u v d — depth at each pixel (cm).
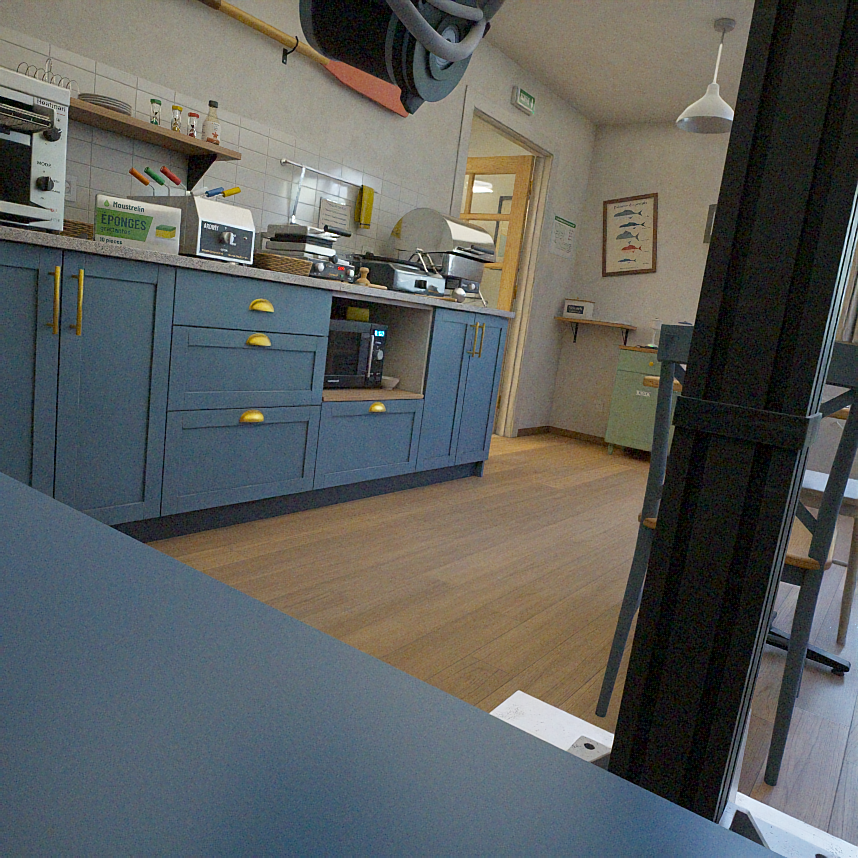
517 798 13.0
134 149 242.3
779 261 32.6
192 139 238.0
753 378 33.6
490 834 11.9
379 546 239.8
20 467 174.0
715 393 35.5
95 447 189.2
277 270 233.7
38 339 170.5
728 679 35.2
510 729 15.2
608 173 521.3
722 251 34.1
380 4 33.5
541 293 508.4
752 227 34.0
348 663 17.1
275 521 251.7
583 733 60.1
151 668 15.7
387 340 318.2
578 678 165.3
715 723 35.7
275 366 235.5
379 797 12.5
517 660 170.4
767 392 33.4
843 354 119.6
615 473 429.3
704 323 34.8
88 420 186.0
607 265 525.2
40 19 210.6
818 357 31.9
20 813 11.0
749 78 32.8
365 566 219.4
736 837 12.6
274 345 232.3
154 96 244.0
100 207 189.7
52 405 176.6
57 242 166.1
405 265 302.8
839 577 273.6
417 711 15.4
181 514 223.0
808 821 123.5
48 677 14.8
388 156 348.0
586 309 520.7
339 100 314.4
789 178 32.1
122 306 187.1
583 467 435.2
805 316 32.1
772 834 48.7
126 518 200.5
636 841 12.2
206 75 259.1
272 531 240.5
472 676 159.8
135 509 202.3
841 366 119.9
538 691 156.9
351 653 17.6
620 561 258.1
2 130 164.4
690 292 490.8
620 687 163.6
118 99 215.4
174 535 222.4
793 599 240.9
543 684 160.4
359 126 327.7
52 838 10.6
